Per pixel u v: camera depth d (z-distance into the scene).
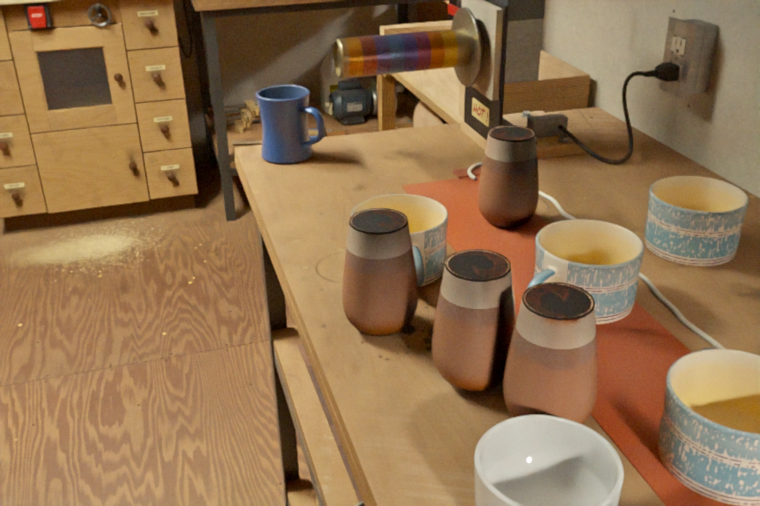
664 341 0.857
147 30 2.920
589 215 1.140
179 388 2.258
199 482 1.932
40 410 2.183
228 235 3.105
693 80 1.257
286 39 3.649
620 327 0.882
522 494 0.655
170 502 1.876
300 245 1.072
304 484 1.723
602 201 1.181
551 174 1.275
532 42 1.276
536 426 0.663
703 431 0.635
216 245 3.031
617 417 0.749
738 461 0.629
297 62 3.709
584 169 1.291
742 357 0.712
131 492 1.906
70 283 2.795
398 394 0.788
